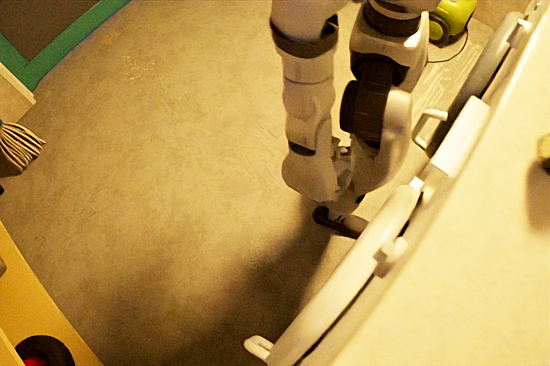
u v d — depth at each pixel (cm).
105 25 163.1
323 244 113.2
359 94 51.2
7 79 127.1
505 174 24.2
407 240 35.9
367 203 117.5
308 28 31.6
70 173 129.9
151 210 121.6
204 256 114.1
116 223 120.5
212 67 144.8
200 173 125.9
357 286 44.7
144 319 106.8
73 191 126.7
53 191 127.4
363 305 32.5
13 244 112.9
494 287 21.1
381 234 47.6
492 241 22.3
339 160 82.3
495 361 19.2
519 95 26.9
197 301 108.5
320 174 47.9
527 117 26.0
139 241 117.4
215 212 119.8
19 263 109.4
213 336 103.9
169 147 131.0
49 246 118.4
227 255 113.8
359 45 50.0
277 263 111.8
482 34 145.2
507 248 22.0
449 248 22.5
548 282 20.8
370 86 50.7
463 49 141.8
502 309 20.5
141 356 102.0
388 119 50.3
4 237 113.7
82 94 145.6
